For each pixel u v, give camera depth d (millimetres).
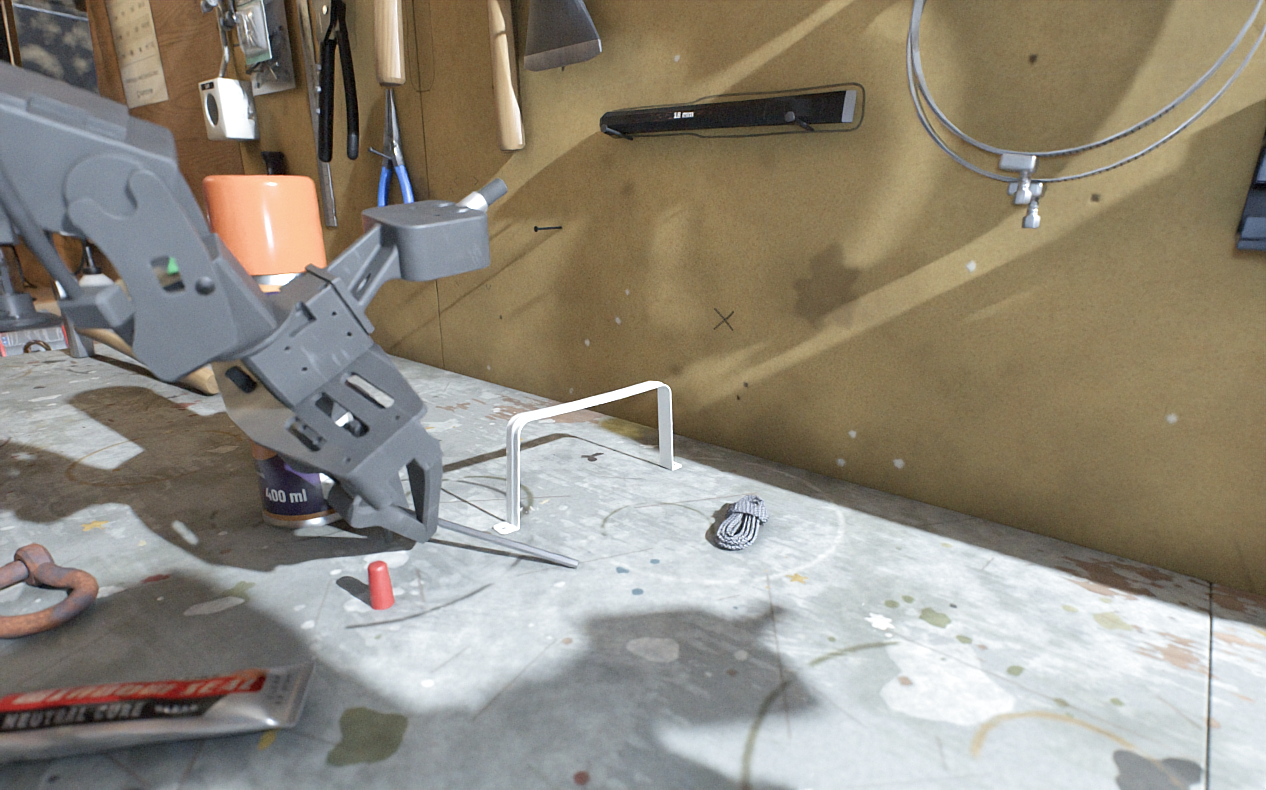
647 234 531
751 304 488
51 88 213
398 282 774
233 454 511
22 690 269
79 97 218
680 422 558
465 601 332
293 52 798
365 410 274
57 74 1128
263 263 352
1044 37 341
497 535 396
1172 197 325
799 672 284
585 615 322
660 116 479
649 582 349
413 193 714
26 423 574
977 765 238
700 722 257
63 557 367
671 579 352
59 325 1331
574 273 592
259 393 303
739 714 261
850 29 399
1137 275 341
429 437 271
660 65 486
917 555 376
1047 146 352
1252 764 238
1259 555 337
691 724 256
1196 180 318
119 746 234
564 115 555
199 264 230
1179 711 263
